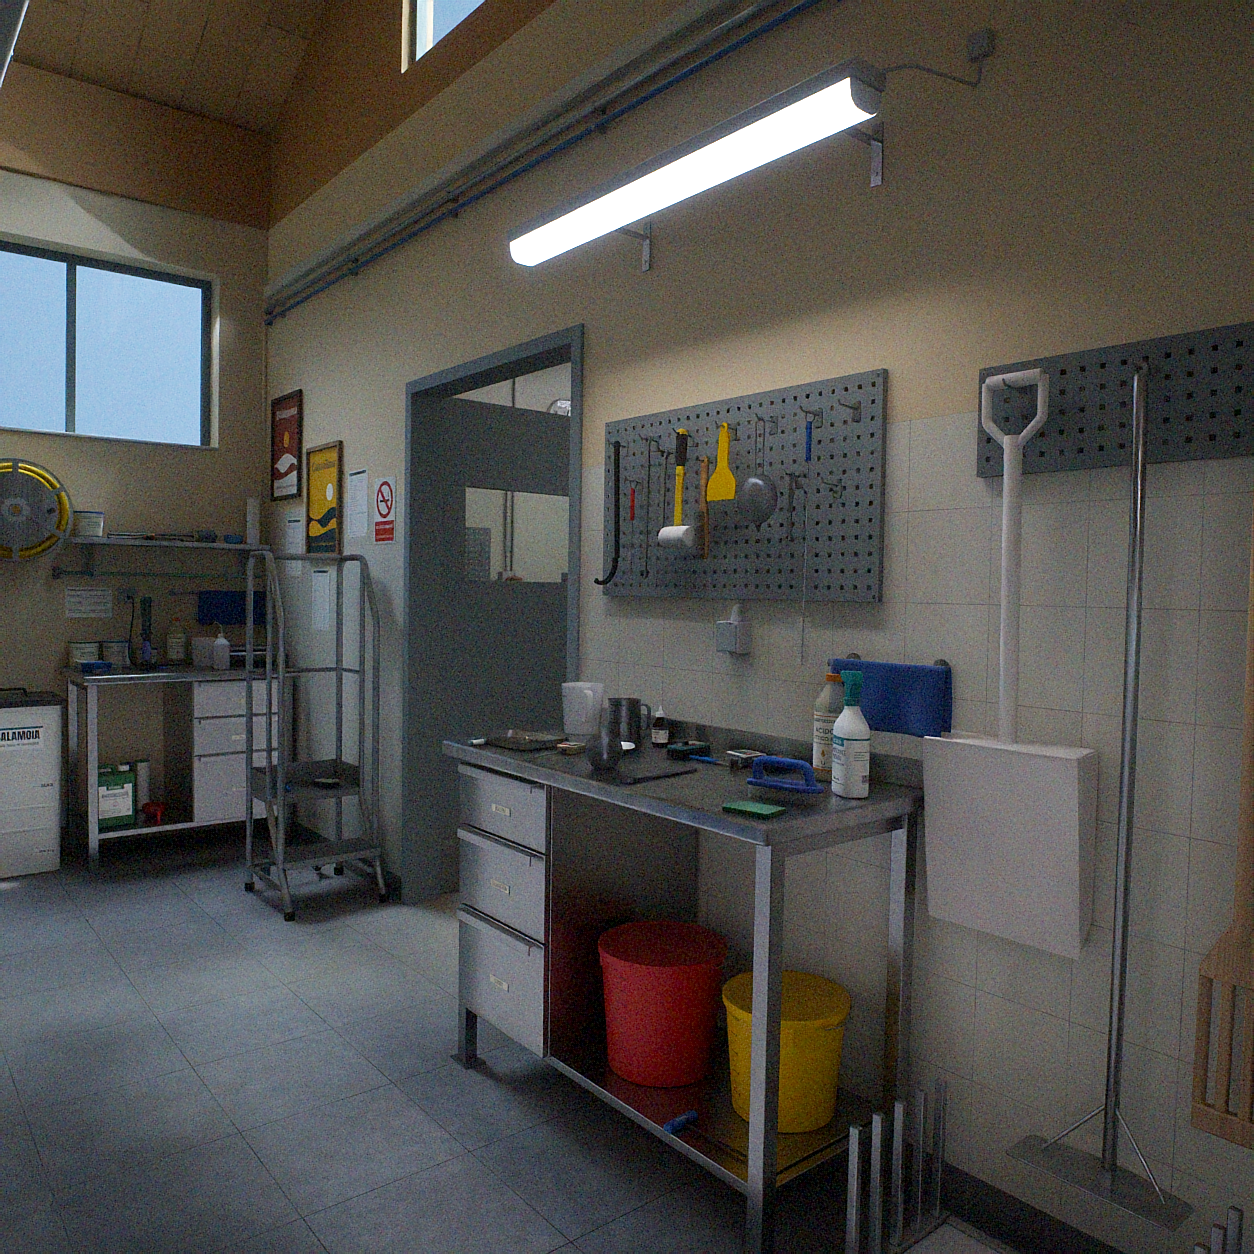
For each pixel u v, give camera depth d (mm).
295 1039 2781
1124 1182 1683
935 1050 2077
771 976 1787
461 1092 2508
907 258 2112
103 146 4665
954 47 2014
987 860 1908
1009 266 1928
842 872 2268
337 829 4380
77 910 3829
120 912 3819
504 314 3380
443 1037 2816
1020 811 1840
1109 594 1784
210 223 5033
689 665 2667
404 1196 2067
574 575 3055
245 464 5201
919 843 2106
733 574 2506
